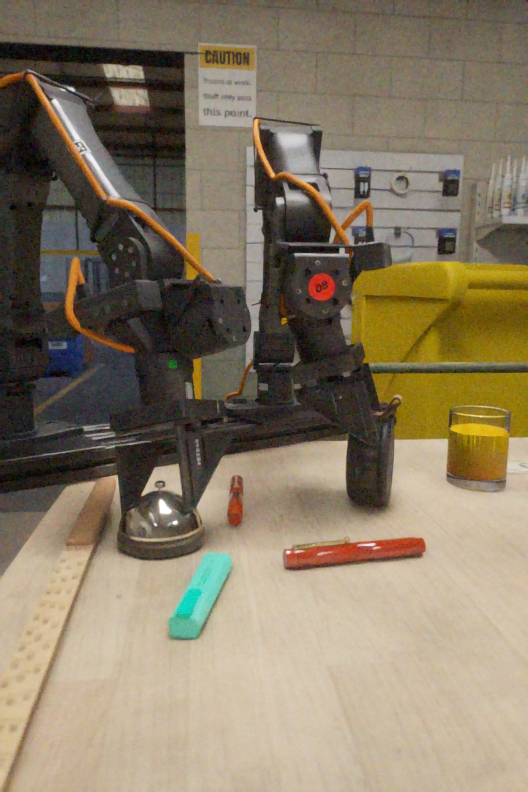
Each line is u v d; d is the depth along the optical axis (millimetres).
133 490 623
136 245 595
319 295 595
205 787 298
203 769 309
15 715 332
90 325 565
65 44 3029
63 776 304
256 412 1020
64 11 3004
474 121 3323
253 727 340
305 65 3175
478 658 407
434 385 2334
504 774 307
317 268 592
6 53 3116
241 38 3118
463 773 308
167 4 3053
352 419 667
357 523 650
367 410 660
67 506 695
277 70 3163
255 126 801
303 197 649
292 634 434
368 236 637
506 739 332
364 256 606
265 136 819
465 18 3230
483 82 3295
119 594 490
